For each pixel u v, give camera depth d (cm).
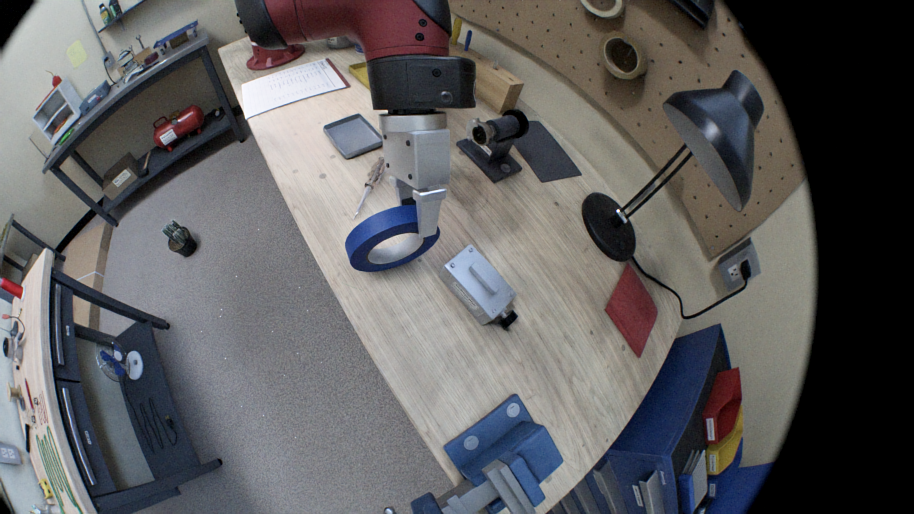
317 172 48.4
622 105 35.4
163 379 96.0
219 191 157.8
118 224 150.4
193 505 86.9
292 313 129.6
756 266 13.6
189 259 139.7
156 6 67.8
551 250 43.1
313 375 119.0
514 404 32.5
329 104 56.7
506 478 21.5
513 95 52.2
